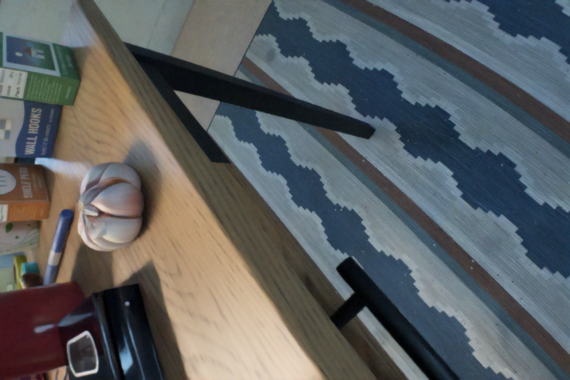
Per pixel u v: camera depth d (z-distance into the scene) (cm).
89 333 19.2
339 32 95.8
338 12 95.9
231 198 17.4
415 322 81.2
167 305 18.6
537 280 63.8
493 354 68.9
